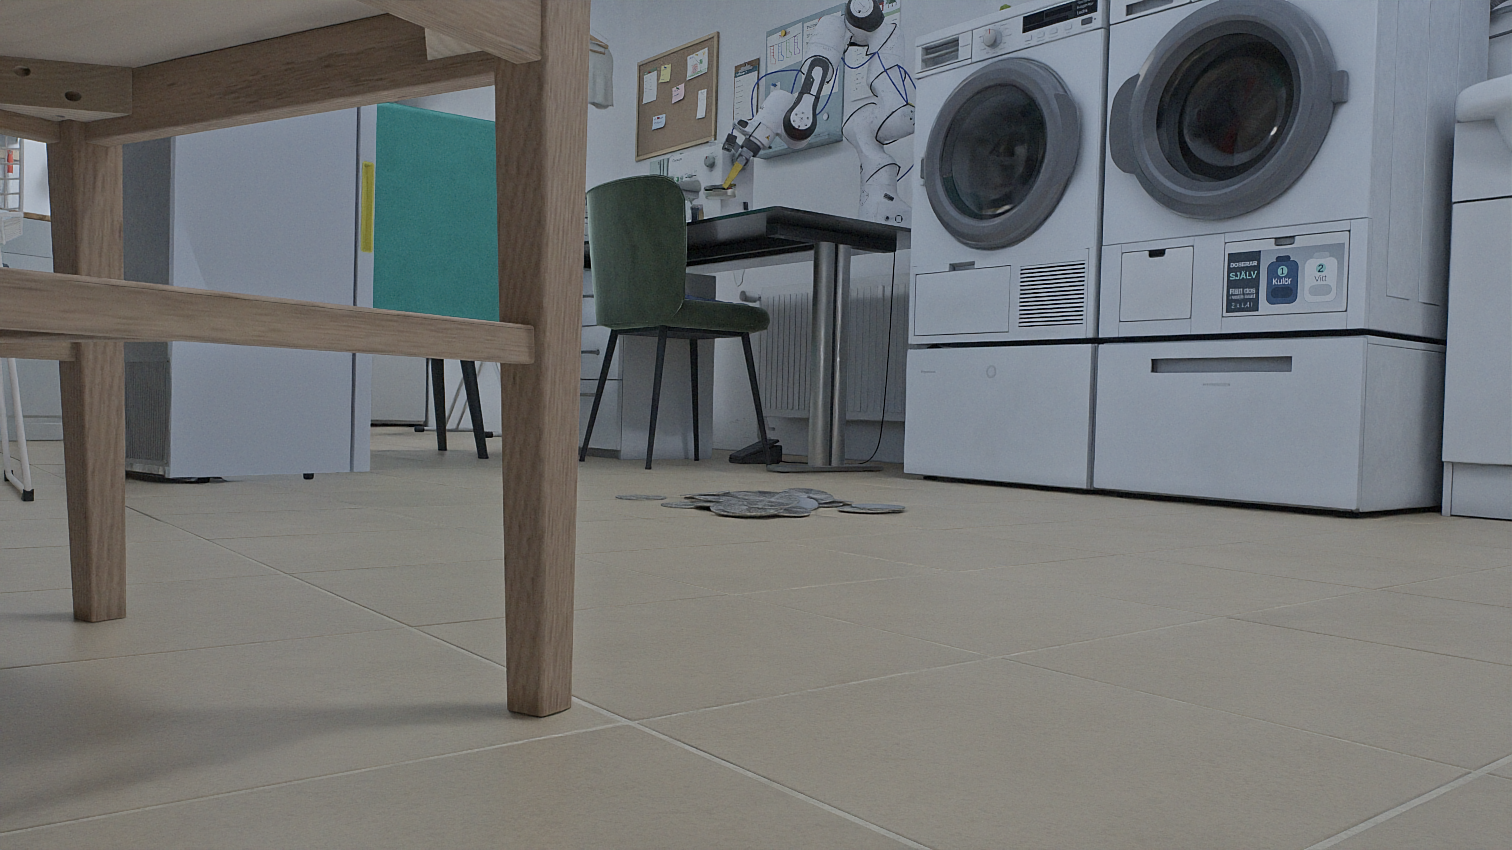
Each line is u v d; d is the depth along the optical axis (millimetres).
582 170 680
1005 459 2893
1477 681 847
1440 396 2457
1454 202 2368
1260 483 2376
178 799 529
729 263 4193
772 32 4593
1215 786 588
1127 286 2623
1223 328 2441
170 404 2272
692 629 960
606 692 744
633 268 3327
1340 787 592
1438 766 633
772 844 494
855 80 4228
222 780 556
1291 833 524
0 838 476
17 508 1765
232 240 2355
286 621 947
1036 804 554
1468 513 2354
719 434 4873
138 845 473
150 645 844
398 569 1248
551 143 655
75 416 912
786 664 839
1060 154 2727
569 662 698
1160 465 2555
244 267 2377
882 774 593
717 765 599
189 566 1230
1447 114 2420
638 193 3284
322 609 1004
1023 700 753
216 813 511
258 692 720
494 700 718
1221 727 700
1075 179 2735
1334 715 738
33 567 1193
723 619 1009
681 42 5110
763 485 2744
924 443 3108
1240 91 2815
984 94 2928
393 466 3084
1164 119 2593
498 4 617
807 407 4285
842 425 3426
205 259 2312
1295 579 1366
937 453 3072
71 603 1000
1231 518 2187
